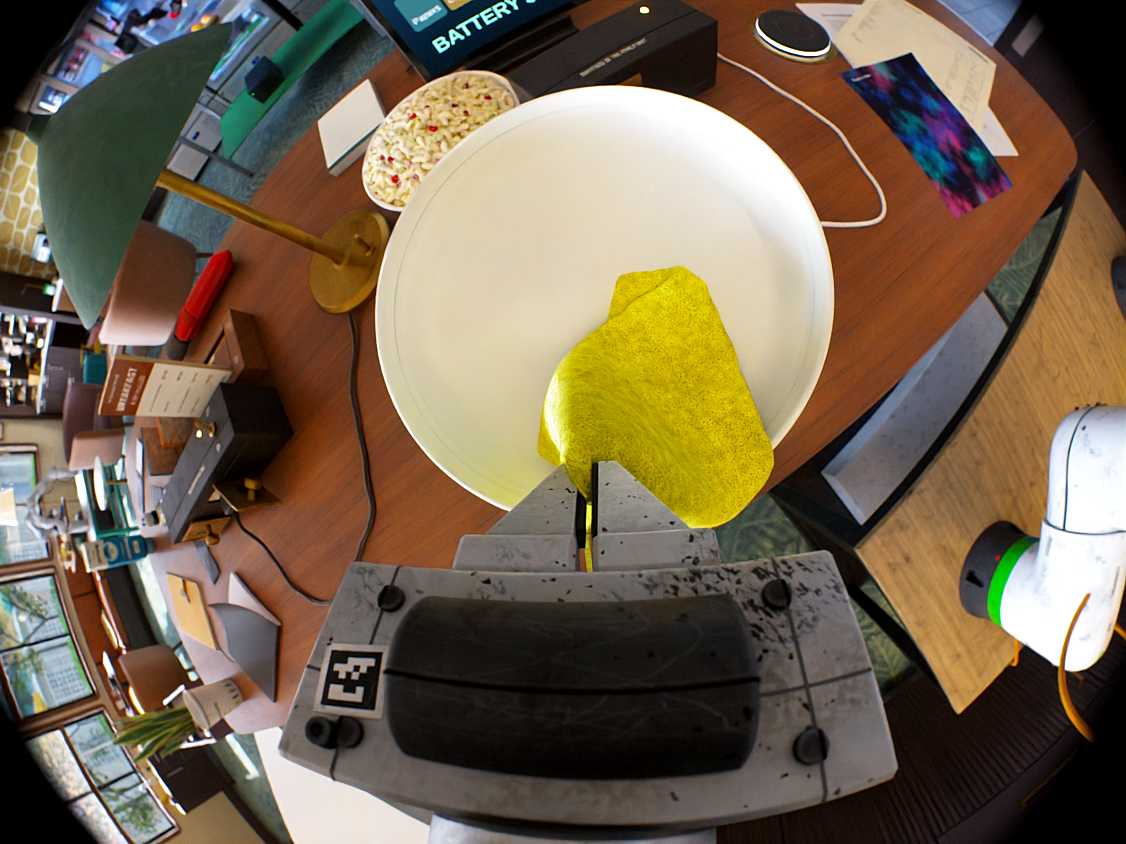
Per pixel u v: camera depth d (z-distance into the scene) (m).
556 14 0.334
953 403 0.736
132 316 1.293
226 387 0.373
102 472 1.612
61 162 0.077
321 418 0.428
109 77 0.077
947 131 0.235
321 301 0.409
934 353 0.768
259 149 1.885
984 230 0.233
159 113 0.103
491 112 0.318
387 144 0.342
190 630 0.561
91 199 0.099
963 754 0.439
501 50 0.353
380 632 0.068
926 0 0.207
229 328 0.432
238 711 0.527
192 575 0.545
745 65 0.303
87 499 1.817
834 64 0.272
